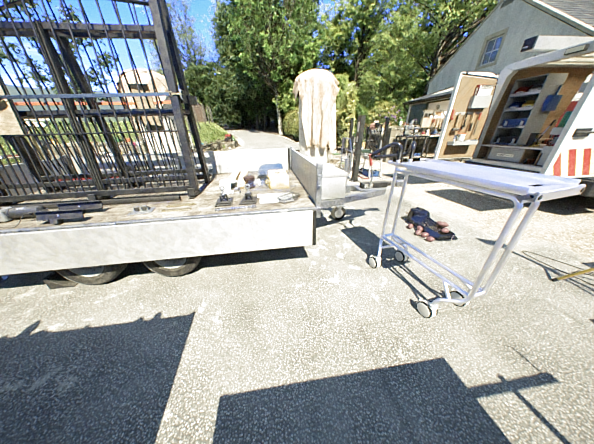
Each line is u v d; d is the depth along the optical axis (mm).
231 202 1610
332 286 1537
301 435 795
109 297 1497
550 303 1338
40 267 1344
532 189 767
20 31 1434
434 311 1209
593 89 1760
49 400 924
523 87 3115
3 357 1110
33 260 1318
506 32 7842
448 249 1948
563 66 3045
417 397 896
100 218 1399
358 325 1229
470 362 1021
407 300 1394
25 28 1356
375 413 850
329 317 1286
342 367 1016
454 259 1801
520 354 1050
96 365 1058
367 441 775
